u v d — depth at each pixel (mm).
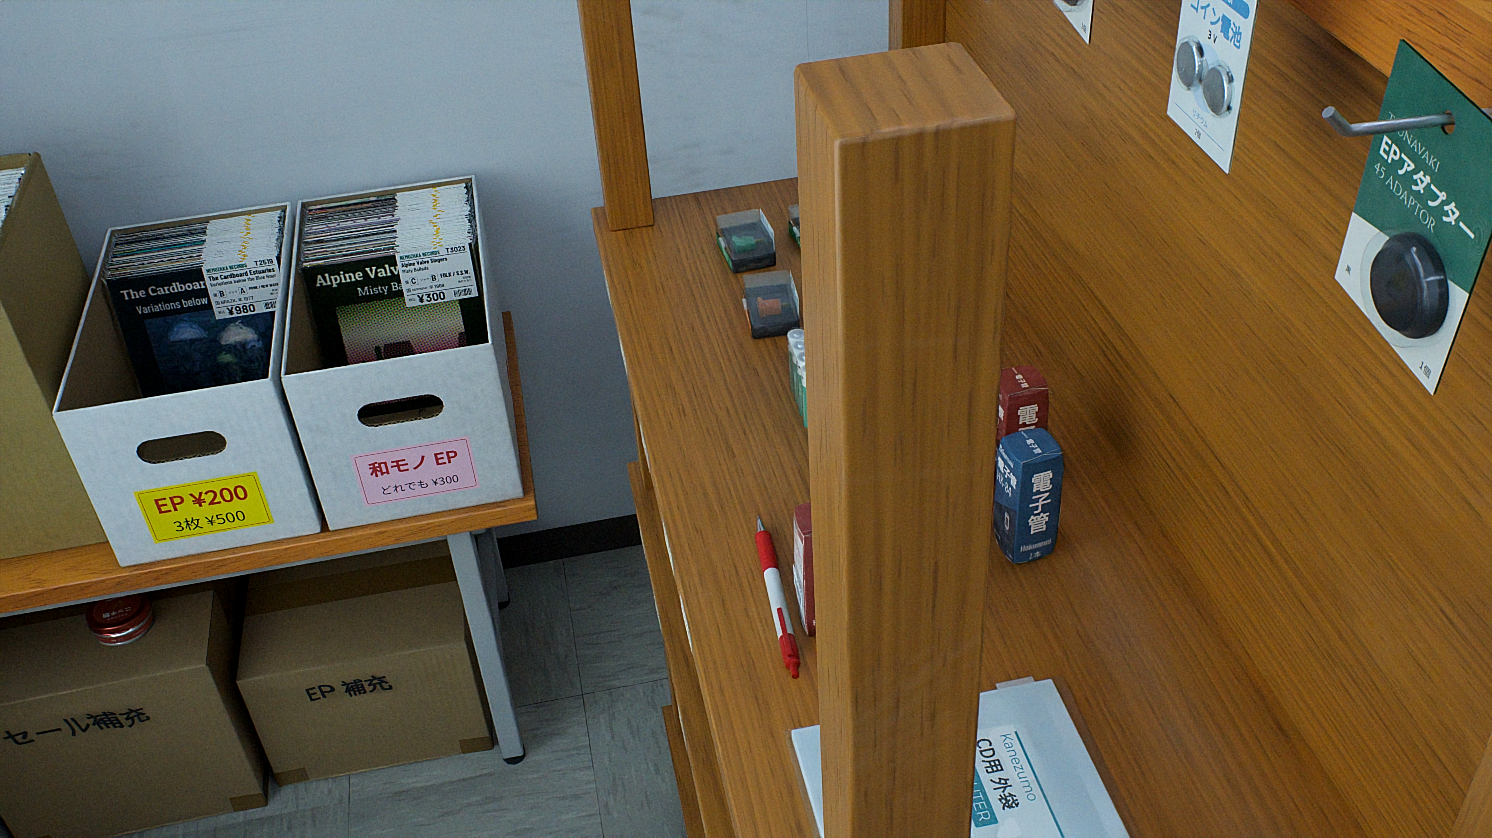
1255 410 775
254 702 1701
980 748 780
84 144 1591
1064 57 957
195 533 1458
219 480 1425
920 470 353
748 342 1110
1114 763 777
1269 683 813
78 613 1690
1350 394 678
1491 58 512
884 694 401
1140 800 757
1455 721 638
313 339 1573
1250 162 735
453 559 1583
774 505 959
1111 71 886
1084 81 930
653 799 1751
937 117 298
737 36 1669
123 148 1602
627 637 1967
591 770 1791
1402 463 645
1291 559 763
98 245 1665
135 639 1649
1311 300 699
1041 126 1020
